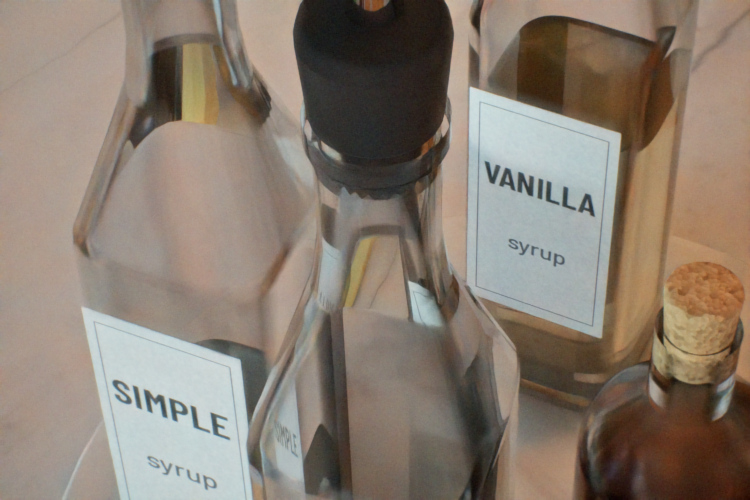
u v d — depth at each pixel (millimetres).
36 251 727
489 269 620
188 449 542
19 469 661
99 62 796
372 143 382
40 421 674
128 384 531
